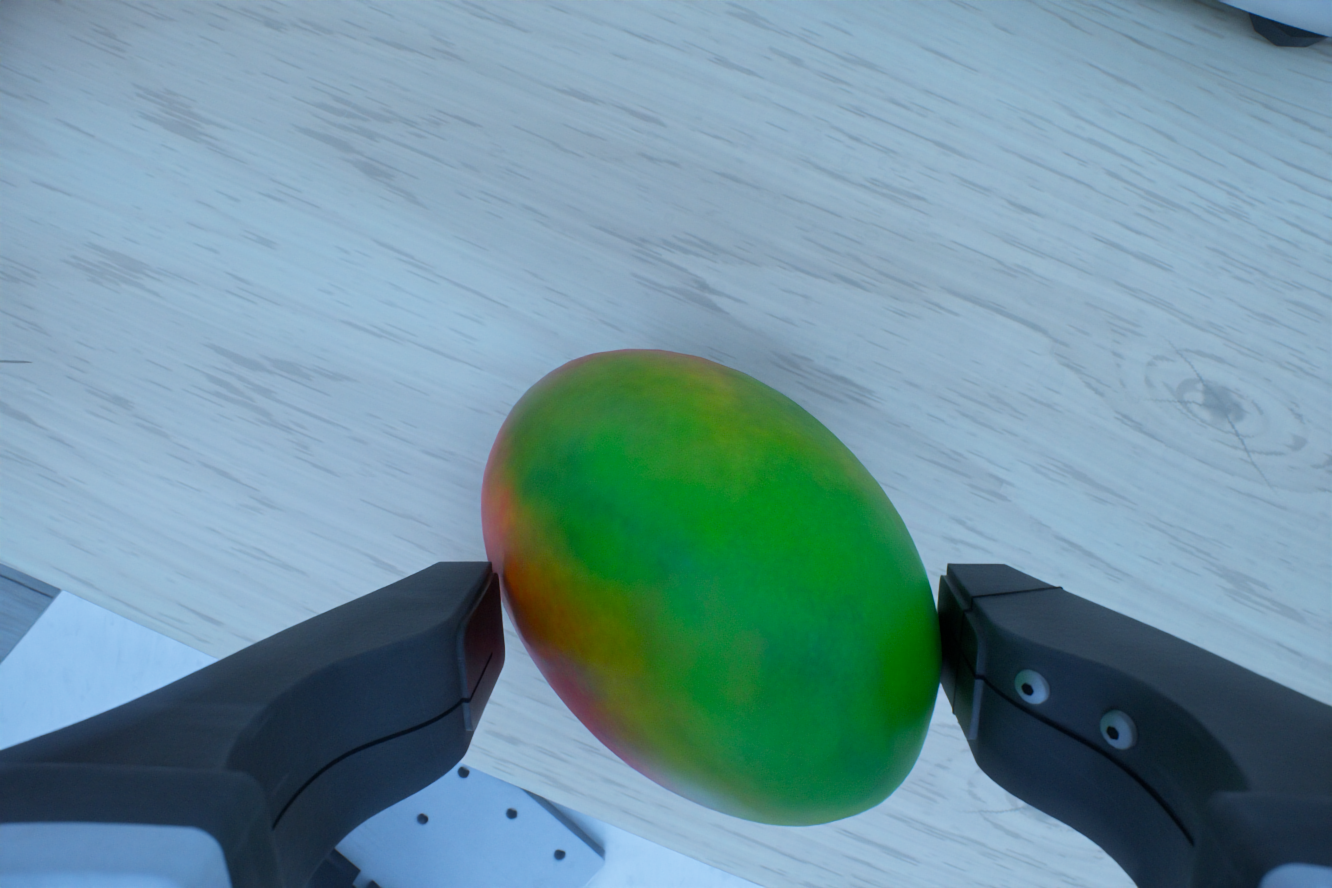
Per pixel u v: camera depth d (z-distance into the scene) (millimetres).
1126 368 179
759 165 178
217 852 54
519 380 180
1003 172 178
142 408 180
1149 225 178
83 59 179
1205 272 178
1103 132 178
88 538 181
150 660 462
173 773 60
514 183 179
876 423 179
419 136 179
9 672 463
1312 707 80
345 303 180
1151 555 180
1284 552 179
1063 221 178
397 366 180
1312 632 180
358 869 453
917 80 178
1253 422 179
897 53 178
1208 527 179
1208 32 177
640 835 182
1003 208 178
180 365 180
